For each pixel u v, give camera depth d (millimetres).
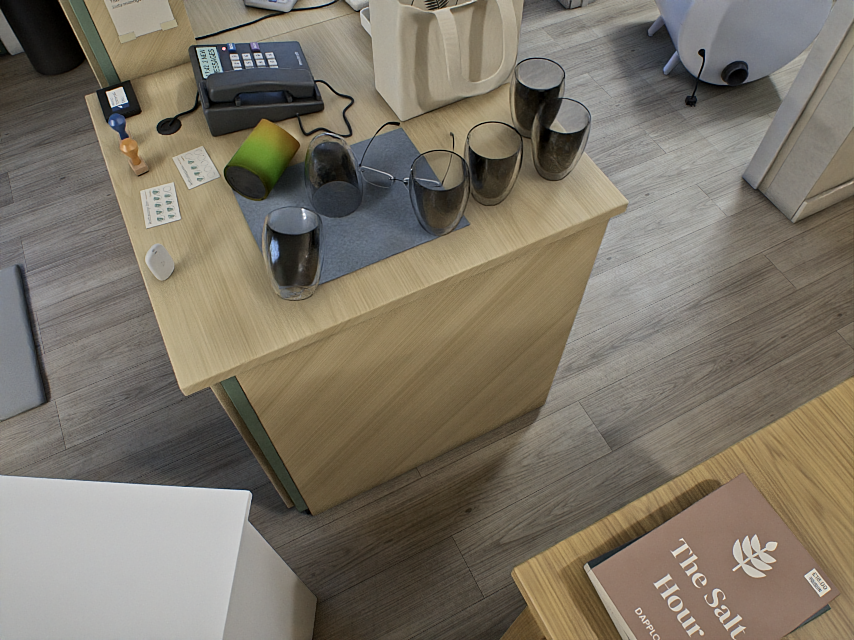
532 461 1606
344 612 1424
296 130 1127
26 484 786
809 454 775
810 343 1779
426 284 956
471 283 1028
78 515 767
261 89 1078
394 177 1027
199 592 722
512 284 1094
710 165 2135
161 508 772
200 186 1059
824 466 767
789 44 2172
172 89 1187
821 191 1945
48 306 1848
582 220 1020
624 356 1760
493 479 1583
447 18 970
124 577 730
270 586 1029
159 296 946
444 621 1415
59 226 2004
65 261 1932
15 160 2158
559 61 2417
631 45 2470
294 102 1115
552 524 1525
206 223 1018
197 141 1114
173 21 1152
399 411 1287
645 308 1840
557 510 1542
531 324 1256
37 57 2322
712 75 2268
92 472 1590
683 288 1876
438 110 1153
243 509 772
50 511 769
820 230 1991
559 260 1105
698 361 1751
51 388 1711
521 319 1218
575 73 2380
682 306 1844
